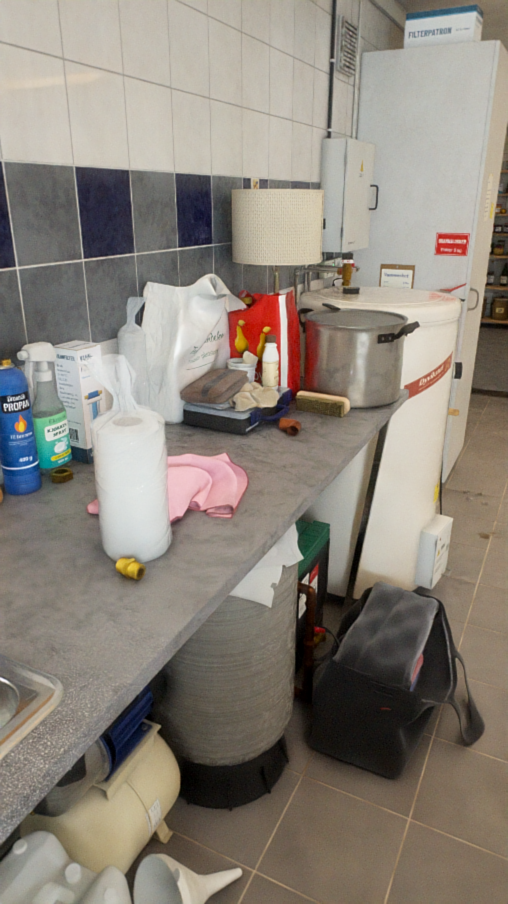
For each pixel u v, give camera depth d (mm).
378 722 1731
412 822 1613
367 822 1613
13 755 684
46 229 1329
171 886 1417
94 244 1468
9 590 971
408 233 2966
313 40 2337
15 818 633
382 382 1799
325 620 2387
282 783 1720
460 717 1796
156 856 1356
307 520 2436
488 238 3249
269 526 1164
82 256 1441
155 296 1625
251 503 1252
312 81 2390
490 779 1734
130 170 1539
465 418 3674
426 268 2984
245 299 1850
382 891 1452
